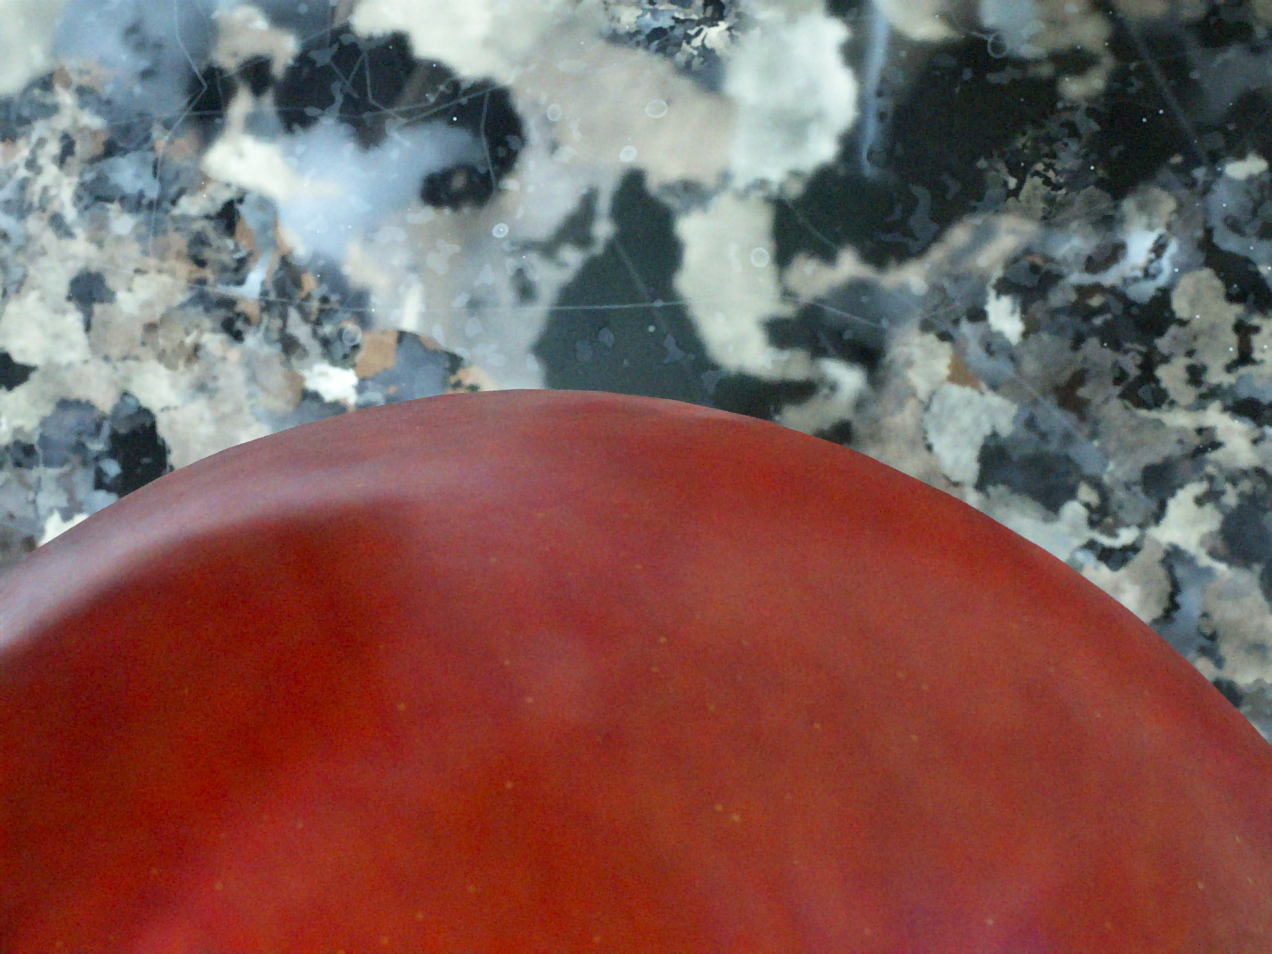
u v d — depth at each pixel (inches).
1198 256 9.38
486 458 3.91
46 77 10.12
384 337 9.77
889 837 3.43
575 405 4.20
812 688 3.54
